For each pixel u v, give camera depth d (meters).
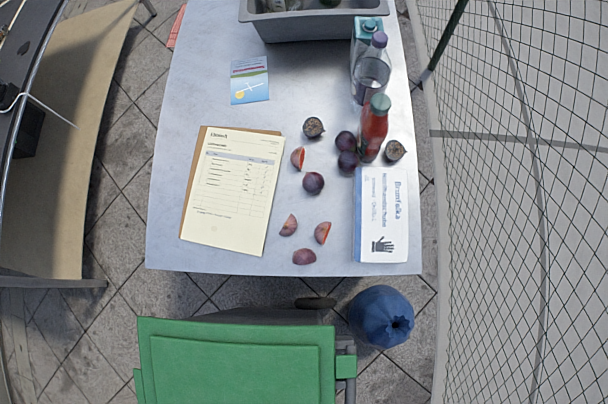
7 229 1.492
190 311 1.603
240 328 0.740
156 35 1.958
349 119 0.863
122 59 1.939
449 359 1.418
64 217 1.488
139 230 1.695
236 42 0.927
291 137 0.859
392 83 0.880
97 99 1.619
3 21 1.032
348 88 0.881
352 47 0.776
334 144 0.851
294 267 0.795
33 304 1.621
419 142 1.732
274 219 0.819
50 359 1.544
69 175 1.534
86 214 1.727
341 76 0.889
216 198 0.822
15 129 0.914
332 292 1.602
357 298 1.375
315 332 0.733
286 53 0.911
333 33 0.873
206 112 0.883
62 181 1.530
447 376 1.411
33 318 1.603
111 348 1.566
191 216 0.815
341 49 0.908
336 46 0.910
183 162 0.858
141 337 0.739
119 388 1.514
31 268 1.438
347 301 1.590
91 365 1.542
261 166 0.833
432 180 1.700
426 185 1.696
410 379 1.493
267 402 0.684
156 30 1.968
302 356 0.706
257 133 0.851
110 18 1.755
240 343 0.724
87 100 1.624
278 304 1.598
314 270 0.792
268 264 0.799
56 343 1.569
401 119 0.858
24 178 1.552
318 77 0.891
